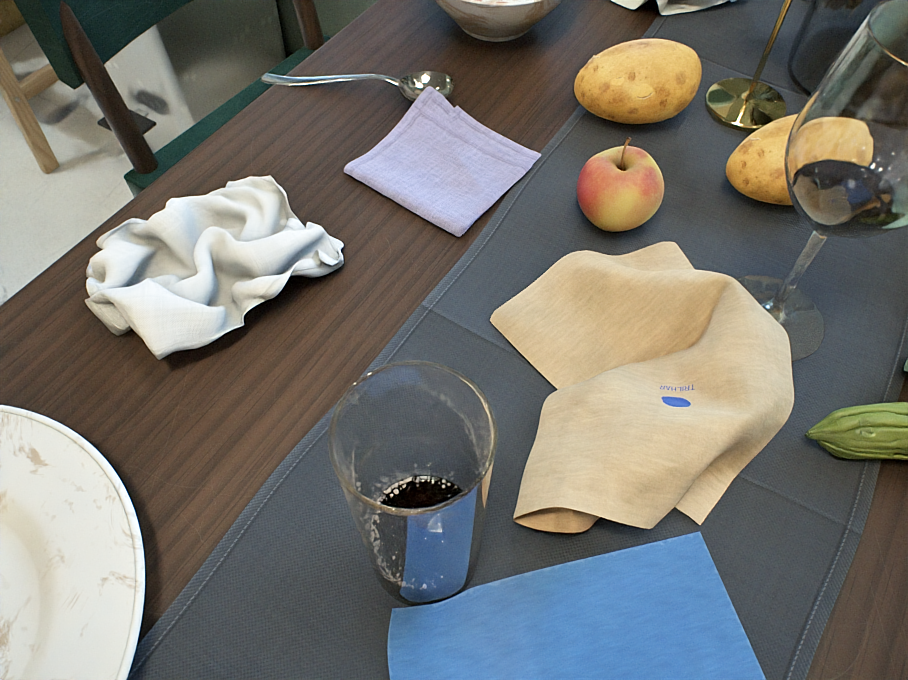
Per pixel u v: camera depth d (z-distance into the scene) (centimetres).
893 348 46.2
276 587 37.6
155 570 38.3
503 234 51.8
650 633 36.3
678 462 36.6
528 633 36.3
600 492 35.9
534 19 61.7
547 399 43.1
